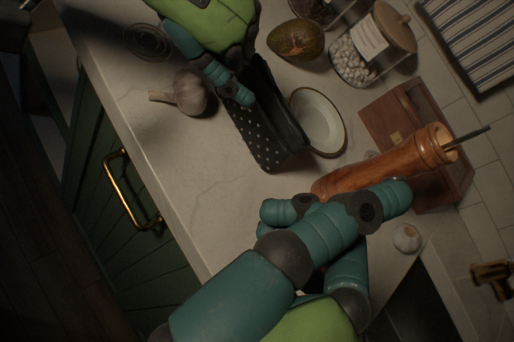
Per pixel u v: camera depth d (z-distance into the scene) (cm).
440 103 68.1
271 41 54.0
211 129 43.8
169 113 41.2
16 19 16.7
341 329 10.0
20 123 112.6
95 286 108.7
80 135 63.2
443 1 53.7
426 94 63.7
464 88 63.5
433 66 66.2
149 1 23.4
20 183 106.3
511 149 61.0
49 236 106.1
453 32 54.4
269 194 45.1
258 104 40.7
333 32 71.1
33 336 92.6
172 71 43.7
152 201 51.7
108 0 42.1
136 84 40.0
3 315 89.9
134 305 84.5
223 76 28.6
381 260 52.8
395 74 72.7
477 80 55.7
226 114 46.1
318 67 62.5
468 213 72.2
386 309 75.4
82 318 102.7
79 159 69.7
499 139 62.0
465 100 64.2
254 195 43.7
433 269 64.3
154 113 40.0
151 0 23.3
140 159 38.4
